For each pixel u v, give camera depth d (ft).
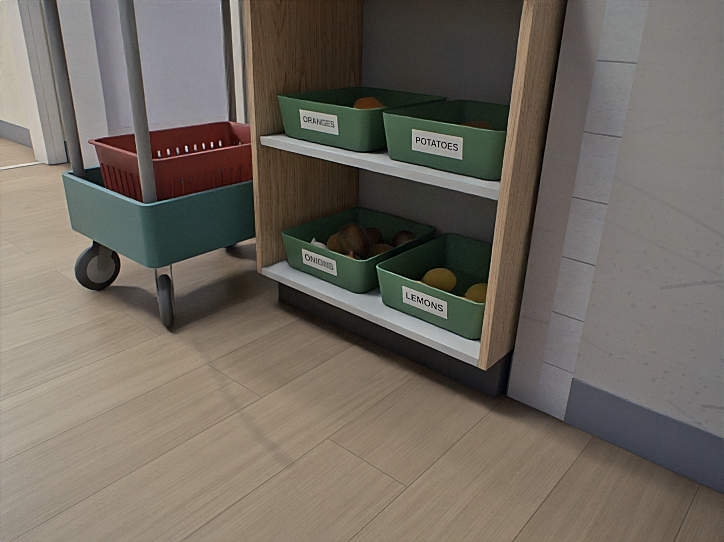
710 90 2.689
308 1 4.396
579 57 3.017
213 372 4.102
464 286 4.567
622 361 3.346
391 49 4.790
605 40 2.914
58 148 9.176
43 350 4.299
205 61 11.183
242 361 4.239
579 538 2.885
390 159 3.840
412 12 4.567
